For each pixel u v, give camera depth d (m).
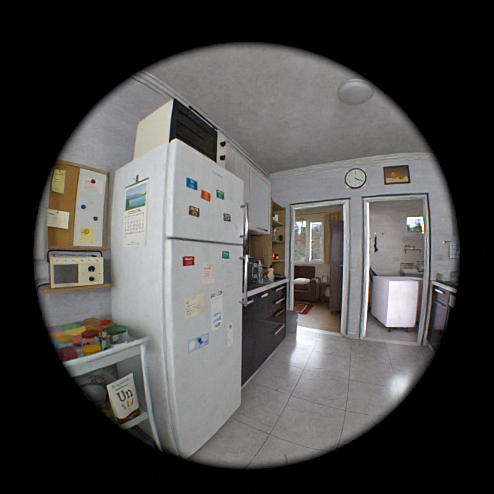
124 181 1.011
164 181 0.815
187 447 0.818
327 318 3.448
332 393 1.458
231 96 1.498
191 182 0.871
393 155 2.225
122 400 0.657
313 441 0.989
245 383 1.604
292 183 3.024
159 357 0.833
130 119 1.167
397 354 1.983
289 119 1.788
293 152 2.440
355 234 2.558
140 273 0.904
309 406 1.326
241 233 1.274
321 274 5.315
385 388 1.421
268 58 1.096
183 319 0.843
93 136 0.969
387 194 2.339
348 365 1.872
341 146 2.211
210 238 0.998
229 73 1.248
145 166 0.898
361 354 2.080
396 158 2.238
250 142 2.236
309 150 2.367
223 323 1.109
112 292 1.076
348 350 2.202
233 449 0.953
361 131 1.865
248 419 1.213
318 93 1.412
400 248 3.784
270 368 1.879
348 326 2.589
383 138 1.925
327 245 5.104
